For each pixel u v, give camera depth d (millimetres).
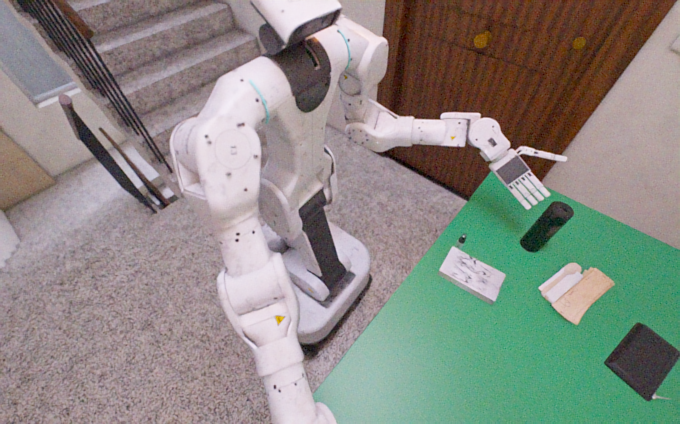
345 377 801
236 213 519
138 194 2087
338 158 2346
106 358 1497
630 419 740
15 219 3898
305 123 656
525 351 835
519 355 829
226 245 551
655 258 1004
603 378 794
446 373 804
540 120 1495
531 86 1424
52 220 3883
